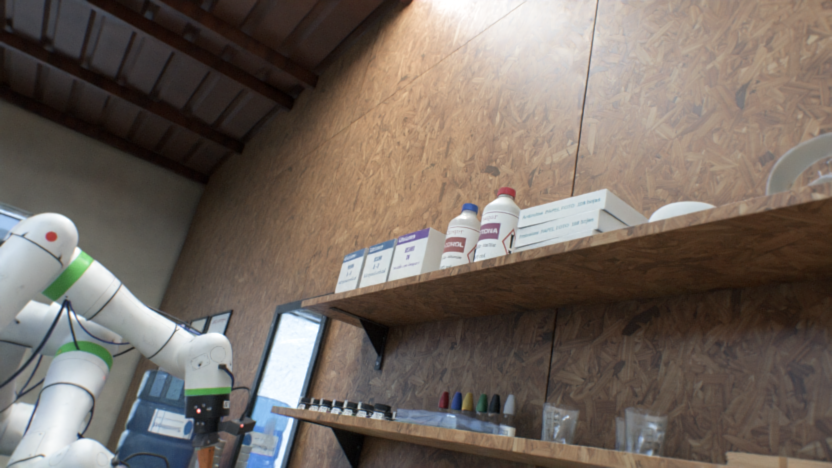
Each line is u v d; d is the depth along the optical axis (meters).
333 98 2.683
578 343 0.992
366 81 2.395
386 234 1.731
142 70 3.368
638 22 1.172
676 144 0.981
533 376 1.047
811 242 0.639
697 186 0.917
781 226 0.621
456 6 1.934
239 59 3.057
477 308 1.171
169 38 2.943
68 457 1.059
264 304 2.396
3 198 3.876
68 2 2.928
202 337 1.380
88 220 4.132
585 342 0.980
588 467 0.715
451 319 1.299
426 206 1.597
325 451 1.549
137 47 3.216
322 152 2.520
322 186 2.356
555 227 0.908
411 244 1.309
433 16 2.066
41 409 1.245
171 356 1.435
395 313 1.361
